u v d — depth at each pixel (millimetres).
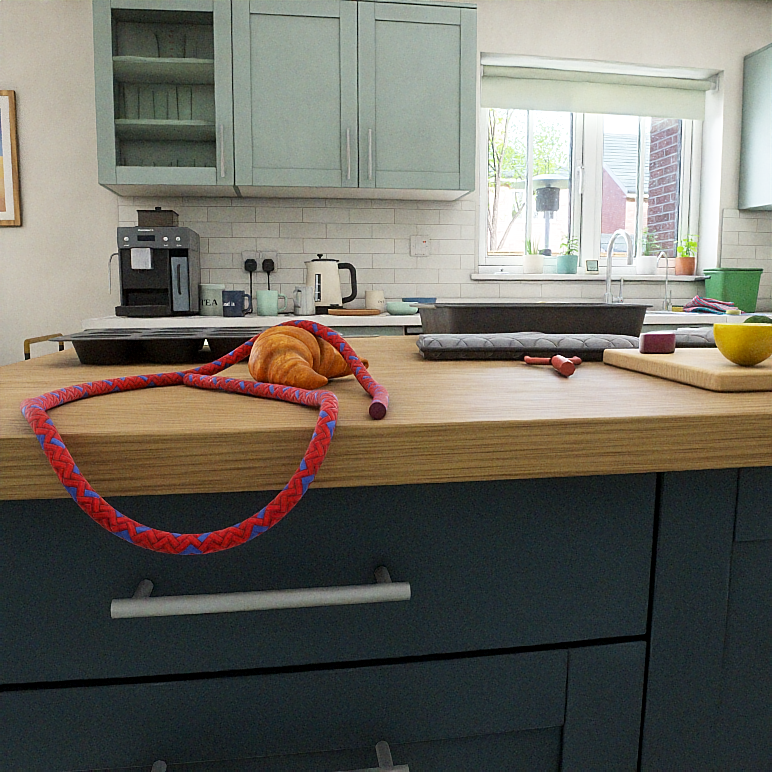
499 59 3018
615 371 719
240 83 2489
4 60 2635
